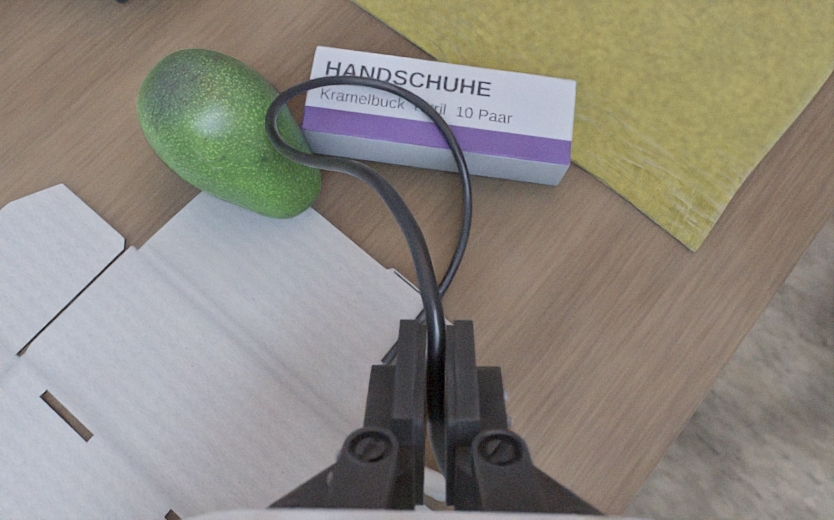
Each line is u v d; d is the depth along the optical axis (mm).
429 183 384
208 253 365
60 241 364
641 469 344
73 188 376
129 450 335
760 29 419
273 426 341
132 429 338
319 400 345
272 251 366
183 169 325
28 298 354
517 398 352
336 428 342
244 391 345
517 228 378
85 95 392
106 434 337
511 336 361
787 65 411
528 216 381
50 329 350
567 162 355
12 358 346
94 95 392
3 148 381
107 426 338
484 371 176
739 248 380
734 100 403
